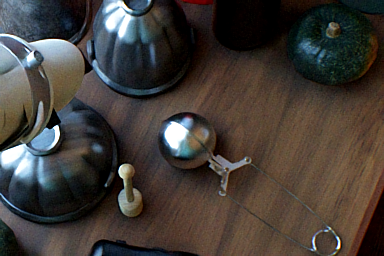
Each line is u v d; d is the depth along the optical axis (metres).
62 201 0.765
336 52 0.759
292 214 0.769
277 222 0.769
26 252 0.796
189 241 0.776
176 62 0.796
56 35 0.837
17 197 0.772
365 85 0.796
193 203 0.786
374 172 0.770
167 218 0.785
